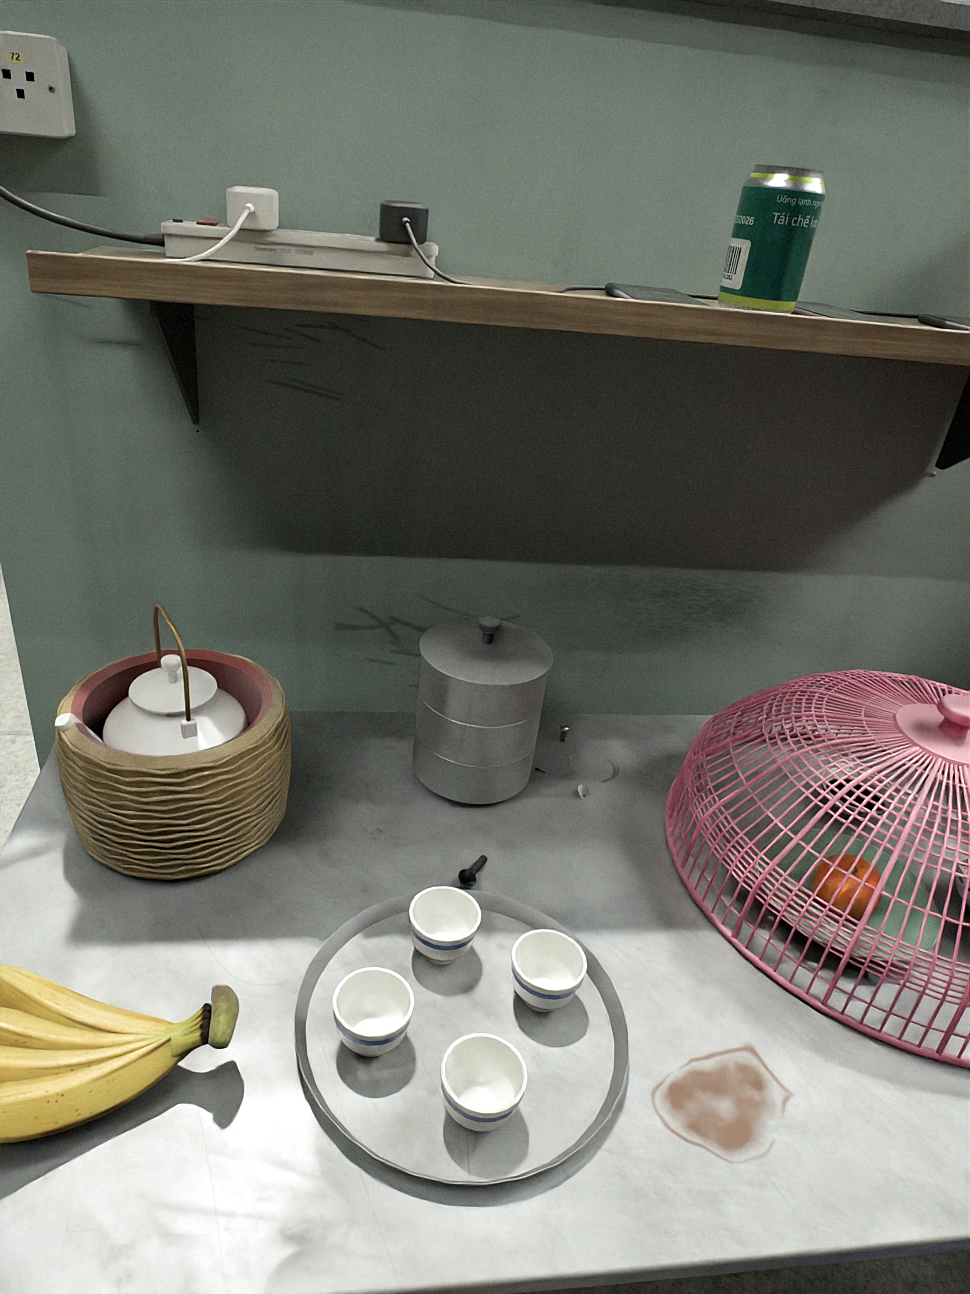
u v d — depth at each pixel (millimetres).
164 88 712
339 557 948
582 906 776
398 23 707
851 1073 646
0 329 791
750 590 1031
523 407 886
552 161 773
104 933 699
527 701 831
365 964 695
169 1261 494
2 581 2202
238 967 682
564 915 764
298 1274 495
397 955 706
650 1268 515
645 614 1031
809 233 671
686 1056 647
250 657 999
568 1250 519
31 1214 509
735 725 861
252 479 892
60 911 714
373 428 879
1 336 794
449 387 867
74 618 948
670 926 764
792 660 1091
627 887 802
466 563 969
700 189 799
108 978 661
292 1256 503
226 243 718
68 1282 480
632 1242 527
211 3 686
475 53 724
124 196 748
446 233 794
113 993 650
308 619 982
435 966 699
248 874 773
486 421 889
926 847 892
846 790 717
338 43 710
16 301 780
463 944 675
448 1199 540
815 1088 632
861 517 997
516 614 1010
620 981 705
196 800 706
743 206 677
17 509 879
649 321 653
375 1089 599
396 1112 586
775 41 744
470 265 810
